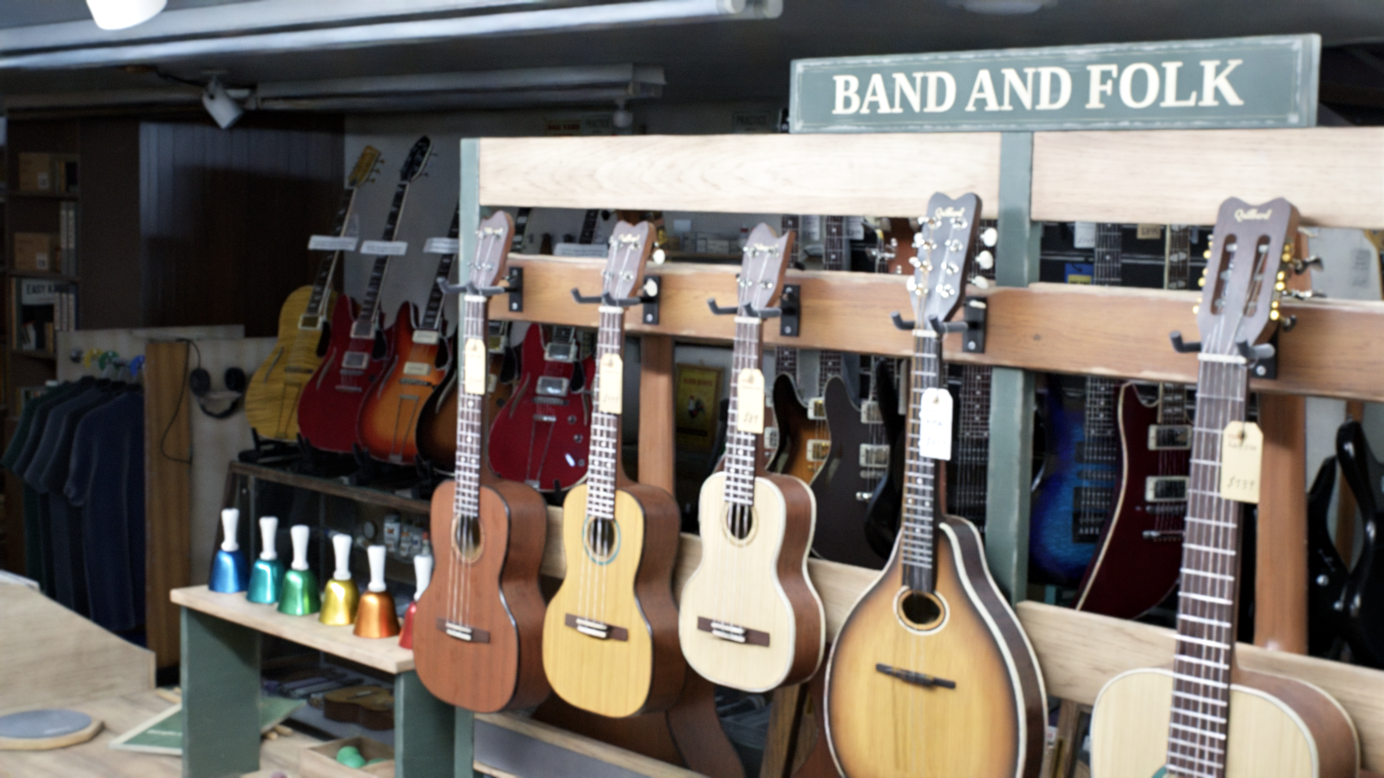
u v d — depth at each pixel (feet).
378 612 9.127
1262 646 6.394
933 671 6.337
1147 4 10.794
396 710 8.774
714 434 22.584
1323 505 11.851
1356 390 5.496
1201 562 5.585
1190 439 12.252
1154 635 6.098
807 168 7.048
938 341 6.195
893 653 6.400
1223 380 5.516
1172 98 5.951
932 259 6.317
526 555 8.016
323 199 28.430
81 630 12.106
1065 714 12.428
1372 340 5.453
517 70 17.389
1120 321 6.048
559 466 16.623
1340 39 12.644
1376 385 5.452
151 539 19.901
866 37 13.335
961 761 6.276
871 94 6.817
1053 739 13.324
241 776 10.420
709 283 7.353
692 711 8.204
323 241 20.051
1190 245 13.134
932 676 6.325
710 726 8.241
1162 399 12.175
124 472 19.826
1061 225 13.834
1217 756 5.557
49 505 20.399
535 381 16.988
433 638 8.304
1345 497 12.325
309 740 11.133
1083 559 12.620
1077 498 12.571
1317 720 5.458
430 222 26.579
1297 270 5.545
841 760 6.683
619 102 19.825
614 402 7.338
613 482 7.432
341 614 9.372
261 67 18.013
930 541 6.296
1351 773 5.521
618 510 7.433
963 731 6.264
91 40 13.191
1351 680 5.626
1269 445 6.288
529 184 8.193
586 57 15.819
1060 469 12.590
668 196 7.583
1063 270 13.888
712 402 22.666
